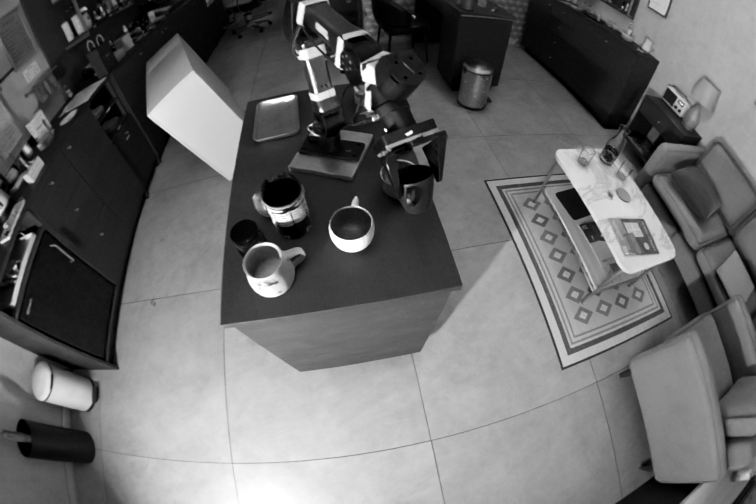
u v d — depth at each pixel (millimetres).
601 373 1264
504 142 2105
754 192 939
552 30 2423
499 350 1367
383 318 803
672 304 1416
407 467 1118
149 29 1829
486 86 2109
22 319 692
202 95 1391
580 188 1324
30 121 911
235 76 2771
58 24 948
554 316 1433
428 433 1192
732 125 1077
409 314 814
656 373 926
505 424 1190
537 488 1018
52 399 875
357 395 1284
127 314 1459
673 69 1454
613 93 1980
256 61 2930
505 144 2094
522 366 1321
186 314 1472
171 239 1720
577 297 1479
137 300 1507
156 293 1532
